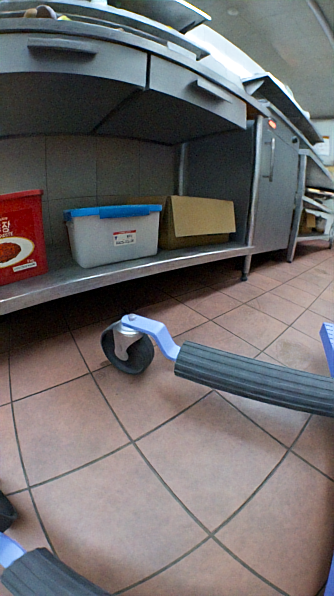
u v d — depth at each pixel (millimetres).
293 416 329
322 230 2143
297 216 1190
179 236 692
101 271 525
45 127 499
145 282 923
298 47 841
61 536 136
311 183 2010
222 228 829
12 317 620
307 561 87
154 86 346
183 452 283
